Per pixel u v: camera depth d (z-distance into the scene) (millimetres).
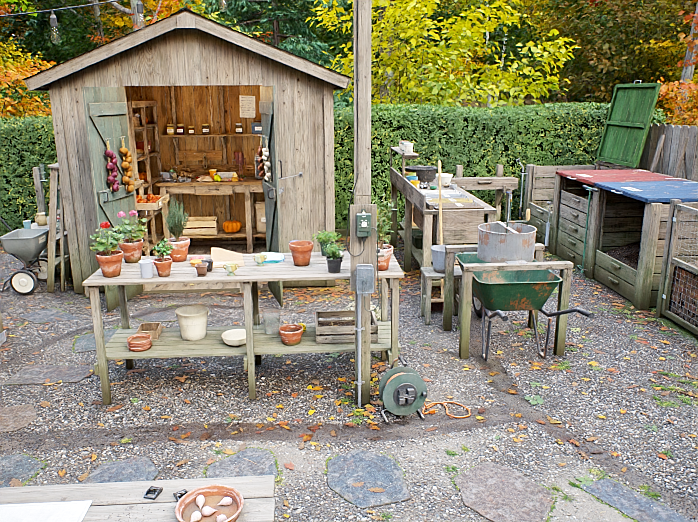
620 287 5781
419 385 3570
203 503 1587
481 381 4097
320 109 5678
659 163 7223
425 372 4227
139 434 3475
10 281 5891
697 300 4814
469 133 8220
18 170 7987
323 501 2902
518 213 8499
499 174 8054
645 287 5349
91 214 5783
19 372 4263
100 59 5313
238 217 7876
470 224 5454
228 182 7140
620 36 19112
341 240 8086
